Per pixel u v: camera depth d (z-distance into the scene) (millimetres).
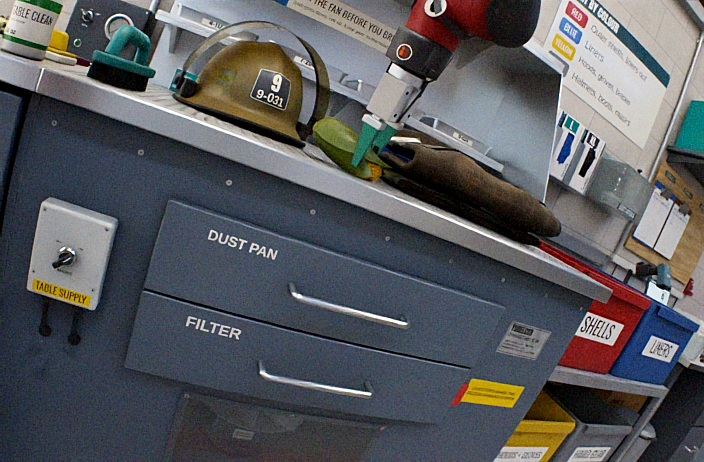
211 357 655
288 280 649
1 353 566
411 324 743
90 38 937
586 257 1857
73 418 641
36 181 510
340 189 616
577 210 1802
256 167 571
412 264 728
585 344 1169
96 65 531
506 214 871
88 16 900
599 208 1842
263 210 624
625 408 1778
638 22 1574
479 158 1326
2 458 622
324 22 1211
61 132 501
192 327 629
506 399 928
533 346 892
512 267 797
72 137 508
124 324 617
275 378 653
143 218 575
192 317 623
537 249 1048
